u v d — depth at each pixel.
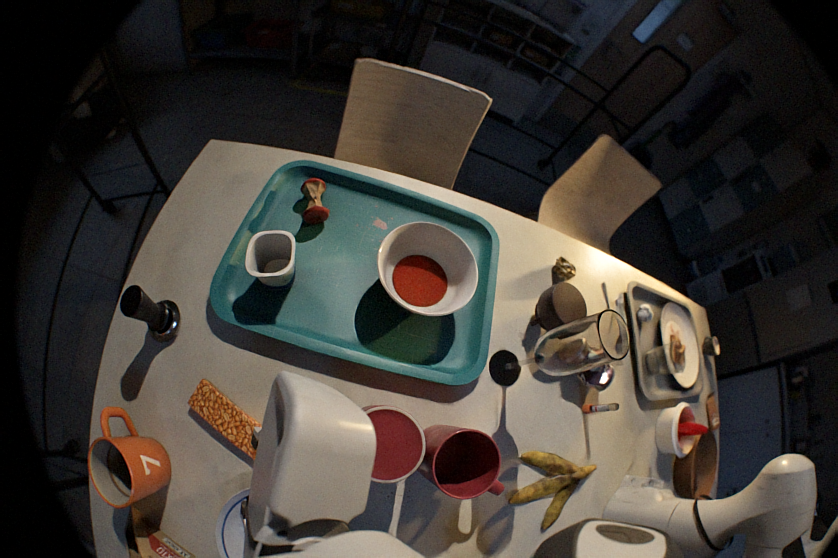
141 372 0.229
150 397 0.227
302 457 0.106
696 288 2.168
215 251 0.325
